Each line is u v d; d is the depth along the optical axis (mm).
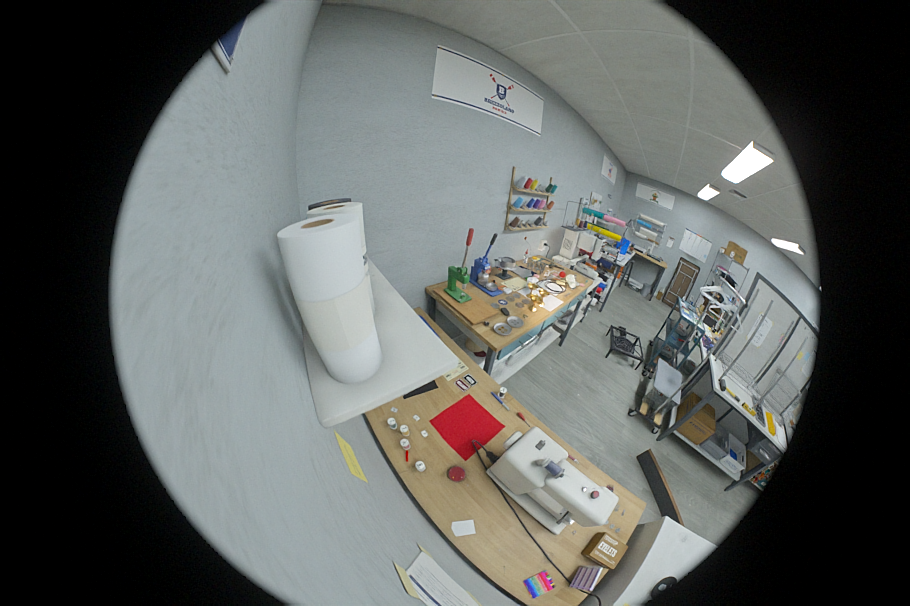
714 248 2270
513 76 951
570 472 398
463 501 510
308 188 710
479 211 1454
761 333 483
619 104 988
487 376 1035
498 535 391
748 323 620
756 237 1211
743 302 514
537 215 1932
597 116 1437
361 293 210
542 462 421
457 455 673
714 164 838
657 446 1074
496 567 277
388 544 104
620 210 4008
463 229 1445
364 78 553
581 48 499
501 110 1084
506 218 1655
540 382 1858
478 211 1448
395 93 690
